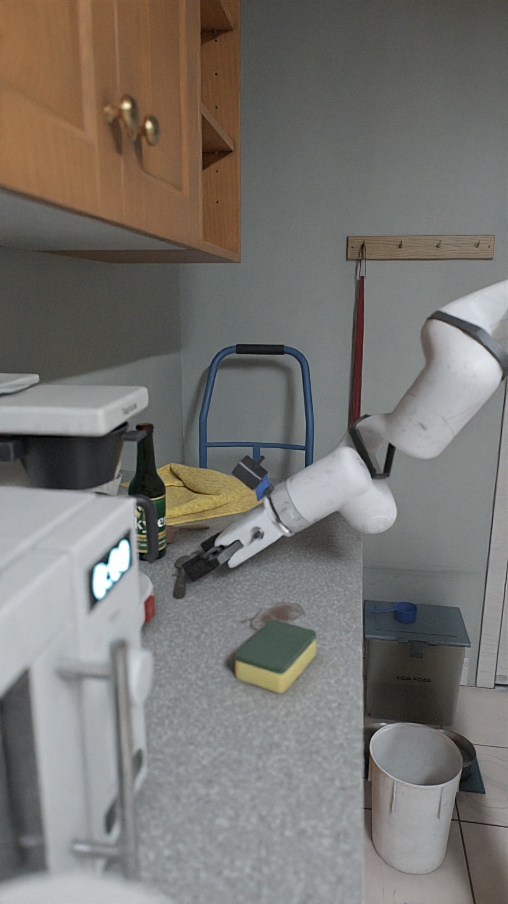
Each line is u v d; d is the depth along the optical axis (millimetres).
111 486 1147
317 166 1905
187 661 748
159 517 1025
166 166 882
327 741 614
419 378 773
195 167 1014
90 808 432
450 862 1516
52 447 713
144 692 464
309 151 1898
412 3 1764
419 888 1448
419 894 1434
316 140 1888
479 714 2063
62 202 575
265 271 2003
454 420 758
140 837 502
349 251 1933
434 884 1459
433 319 783
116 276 1527
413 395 778
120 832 388
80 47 613
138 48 763
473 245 1872
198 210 1044
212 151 1357
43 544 393
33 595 338
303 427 2105
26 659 333
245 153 1929
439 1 1752
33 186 524
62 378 1272
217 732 625
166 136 865
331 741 614
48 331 1206
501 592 2112
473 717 2047
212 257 1245
